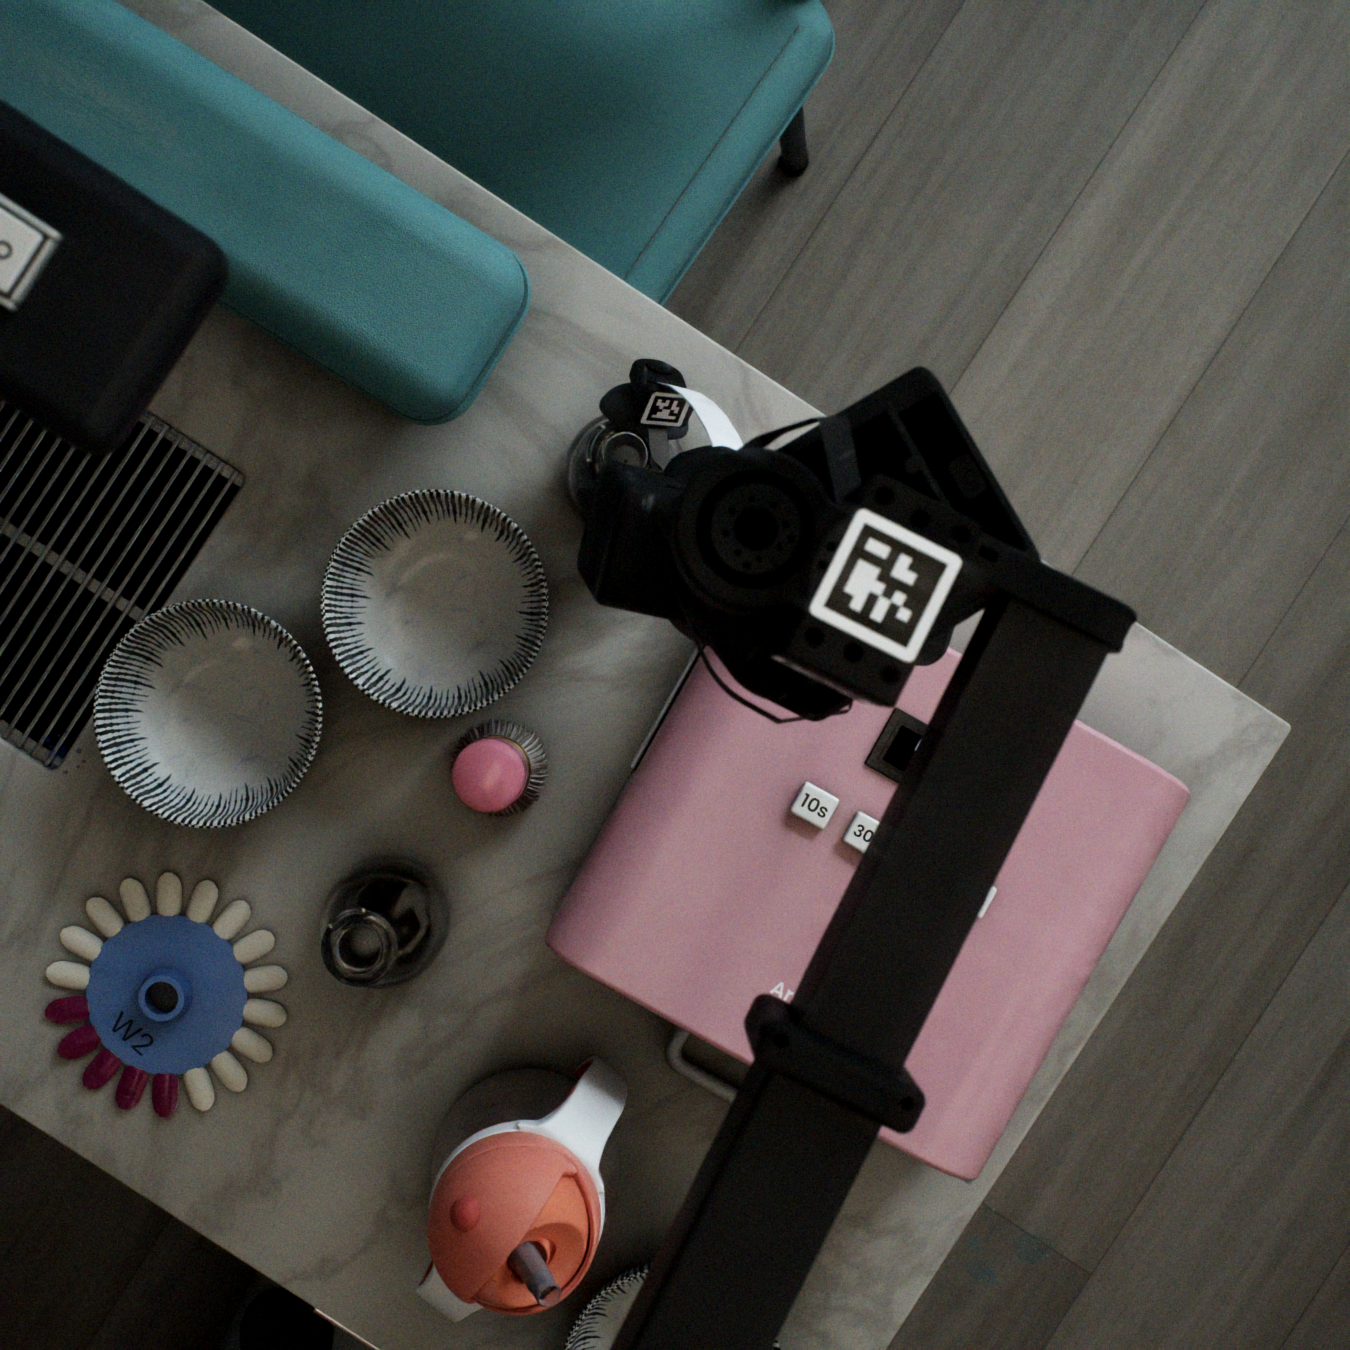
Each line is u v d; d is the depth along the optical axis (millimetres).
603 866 820
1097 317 1682
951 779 498
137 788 879
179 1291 1682
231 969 914
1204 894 1692
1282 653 1690
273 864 917
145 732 903
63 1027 916
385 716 917
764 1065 492
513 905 919
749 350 1677
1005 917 815
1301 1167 1698
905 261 1679
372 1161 920
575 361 915
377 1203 920
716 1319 497
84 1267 1680
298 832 917
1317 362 1686
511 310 856
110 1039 914
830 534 482
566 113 1204
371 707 916
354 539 879
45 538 960
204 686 910
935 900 499
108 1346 1682
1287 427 1687
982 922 815
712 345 916
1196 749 924
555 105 1204
